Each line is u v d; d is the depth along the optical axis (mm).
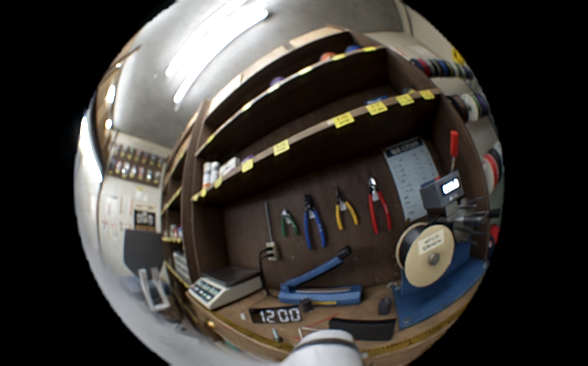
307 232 515
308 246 499
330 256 469
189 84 815
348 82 466
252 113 590
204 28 325
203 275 514
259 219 677
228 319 269
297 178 610
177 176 1082
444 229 127
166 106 915
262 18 431
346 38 404
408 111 254
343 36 393
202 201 724
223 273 547
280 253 580
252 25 483
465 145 118
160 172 1372
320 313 292
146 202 1087
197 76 794
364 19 347
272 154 409
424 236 154
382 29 385
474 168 94
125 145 770
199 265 567
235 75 950
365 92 499
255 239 668
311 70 408
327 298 338
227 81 987
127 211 774
